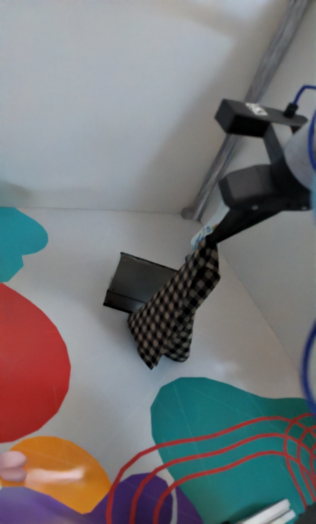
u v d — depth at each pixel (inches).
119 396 22.73
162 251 35.46
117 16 22.66
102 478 18.39
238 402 25.41
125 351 25.51
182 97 30.38
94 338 25.40
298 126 13.72
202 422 23.26
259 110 13.20
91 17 22.06
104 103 28.32
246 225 16.55
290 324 30.55
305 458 23.30
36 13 20.20
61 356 23.40
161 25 24.36
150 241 35.98
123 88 27.84
